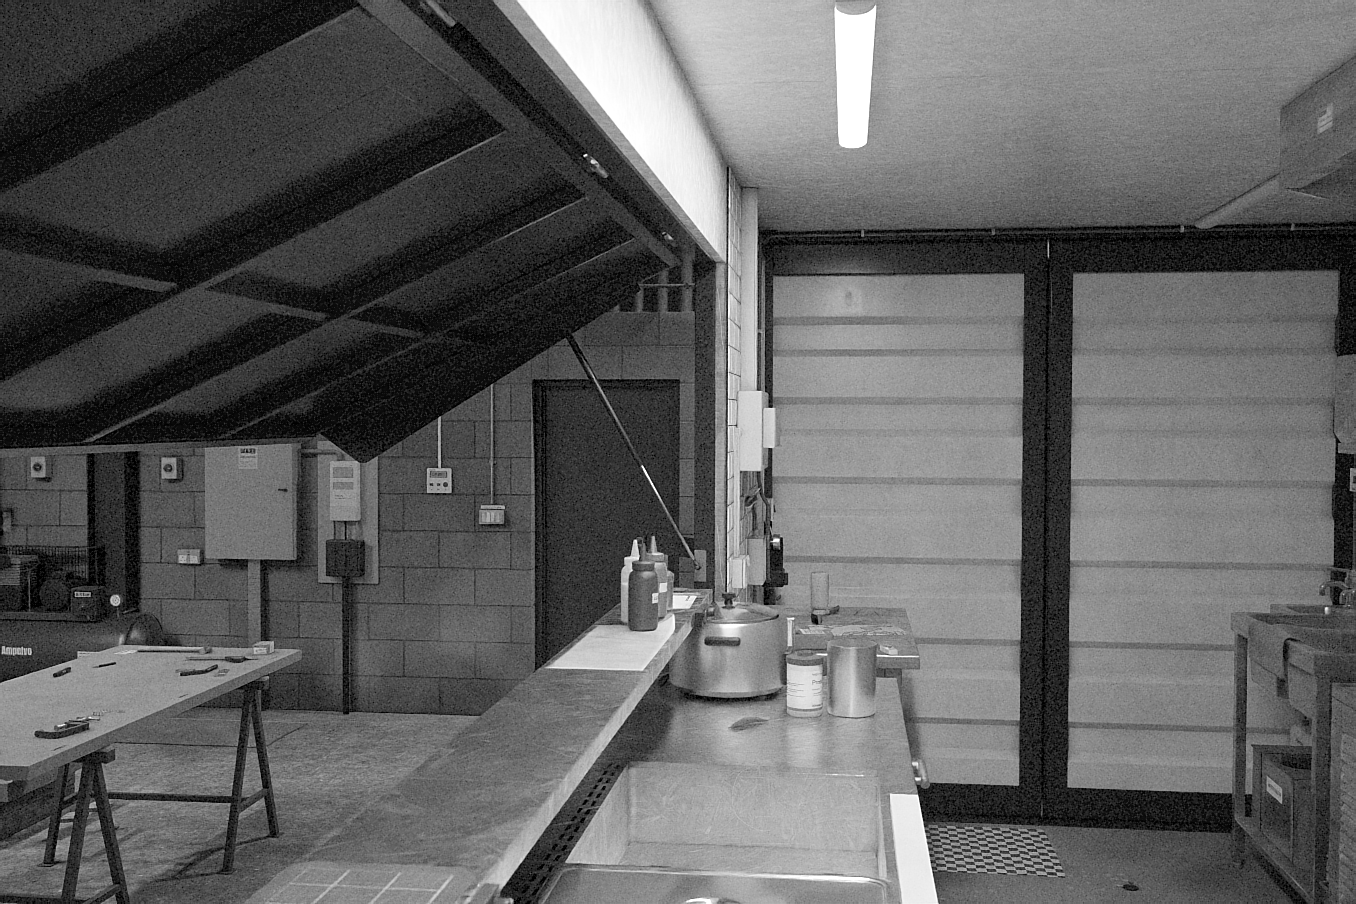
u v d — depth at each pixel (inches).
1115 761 204.30
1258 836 175.51
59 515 328.28
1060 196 171.49
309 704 321.57
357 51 62.41
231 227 78.43
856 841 106.21
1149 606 202.85
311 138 70.40
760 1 91.28
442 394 154.51
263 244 80.43
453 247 103.43
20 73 51.13
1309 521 199.64
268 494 315.54
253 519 316.18
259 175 72.31
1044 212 184.92
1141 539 202.71
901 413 207.79
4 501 330.00
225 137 65.41
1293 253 198.57
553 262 126.71
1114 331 203.48
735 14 94.25
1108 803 204.19
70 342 82.16
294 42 55.19
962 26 96.99
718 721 122.53
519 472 313.46
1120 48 102.65
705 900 77.16
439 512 316.17
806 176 157.73
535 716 74.27
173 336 95.45
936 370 205.79
